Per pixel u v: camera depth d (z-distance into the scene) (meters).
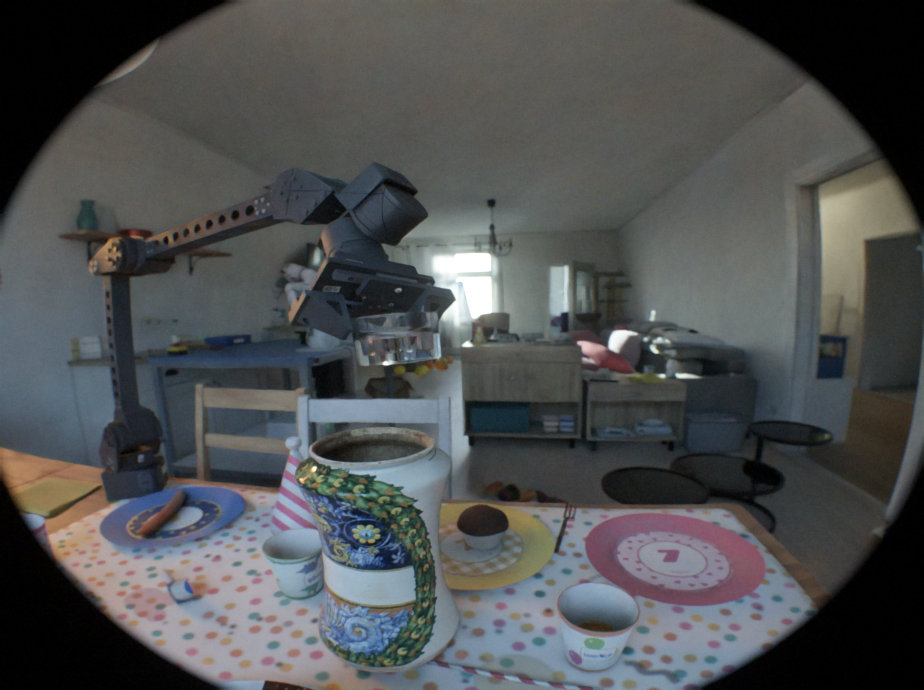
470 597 0.458
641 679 0.314
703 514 0.628
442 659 0.359
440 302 0.385
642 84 2.246
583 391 2.837
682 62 1.961
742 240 2.986
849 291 4.292
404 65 2.065
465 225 6.585
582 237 7.202
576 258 7.265
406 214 0.375
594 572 0.497
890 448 2.326
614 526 0.595
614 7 1.525
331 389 4.408
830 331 4.667
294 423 2.414
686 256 4.125
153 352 2.254
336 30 1.705
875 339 4.183
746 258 2.946
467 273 7.767
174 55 1.706
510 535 0.596
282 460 2.105
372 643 0.326
